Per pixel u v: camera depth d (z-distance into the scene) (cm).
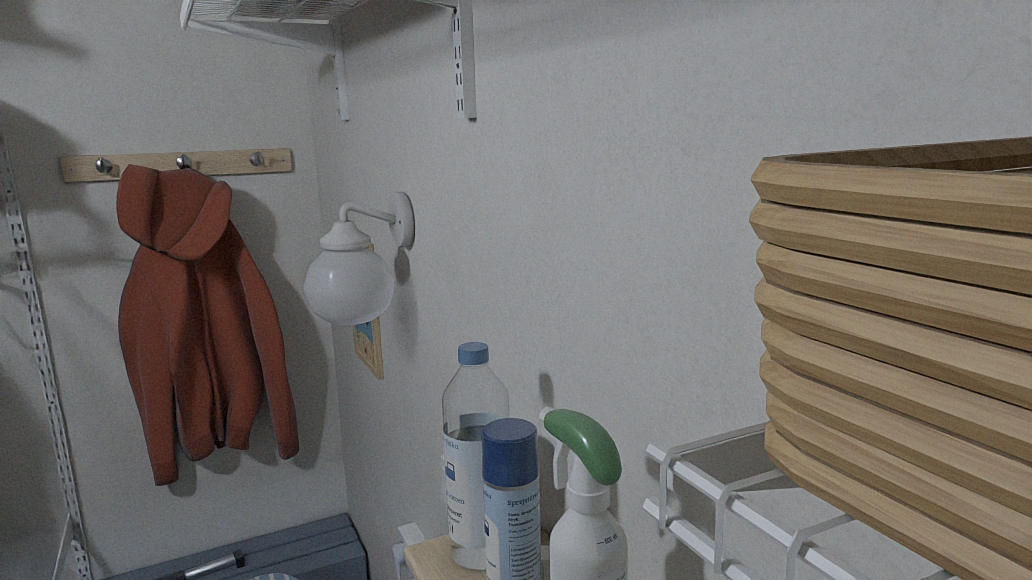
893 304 15.8
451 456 78.4
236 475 201.4
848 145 42.6
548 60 73.1
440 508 129.3
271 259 193.4
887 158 22.1
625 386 68.0
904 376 16.1
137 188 163.0
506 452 67.0
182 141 178.3
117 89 170.2
